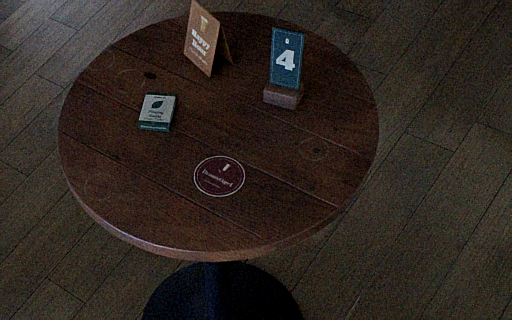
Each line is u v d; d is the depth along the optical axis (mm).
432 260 2407
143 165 1492
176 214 1408
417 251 2433
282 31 1399
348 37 3054
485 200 2509
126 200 1446
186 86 1603
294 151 1454
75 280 2562
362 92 1517
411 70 2897
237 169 1447
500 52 2881
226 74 1606
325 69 1571
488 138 2655
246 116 1527
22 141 2990
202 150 1491
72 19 3392
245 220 1377
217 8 3284
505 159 2593
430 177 2594
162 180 1462
